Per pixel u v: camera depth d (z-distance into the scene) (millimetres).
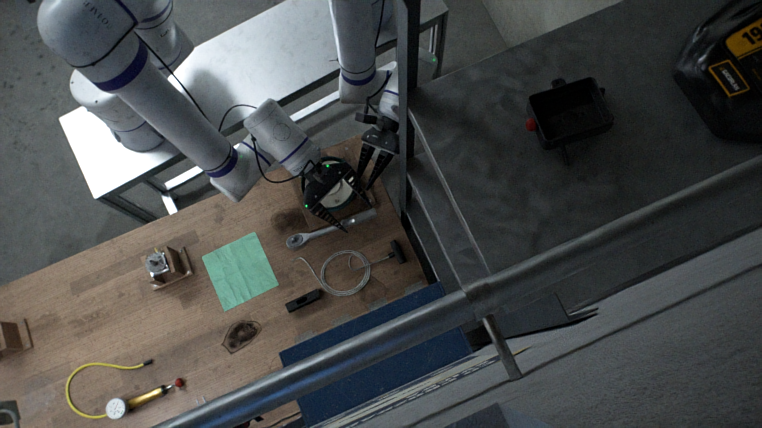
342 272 1628
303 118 2595
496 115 953
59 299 1648
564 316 601
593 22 987
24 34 2921
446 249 1246
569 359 334
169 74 1634
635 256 884
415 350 1060
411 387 804
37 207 2683
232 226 1677
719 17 923
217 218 1686
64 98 2819
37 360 1607
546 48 979
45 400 1579
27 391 1587
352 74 1483
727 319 232
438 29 1920
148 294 1639
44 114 2802
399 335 352
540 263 360
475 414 292
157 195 2670
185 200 2656
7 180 2725
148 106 1169
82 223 2653
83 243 2629
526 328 791
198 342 1599
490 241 901
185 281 1643
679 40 971
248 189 1510
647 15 986
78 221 2657
